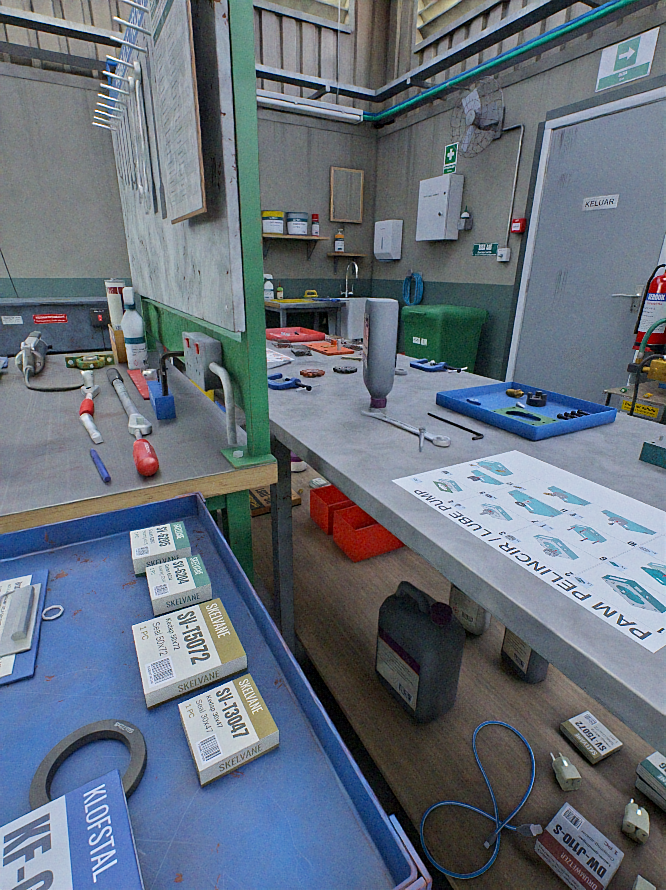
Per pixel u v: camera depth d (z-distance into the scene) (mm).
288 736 344
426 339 3418
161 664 383
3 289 3412
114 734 339
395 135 4178
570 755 934
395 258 4366
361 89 4062
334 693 1065
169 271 976
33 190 3309
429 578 1464
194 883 262
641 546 509
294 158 4102
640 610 412
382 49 4400
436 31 3943
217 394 4273
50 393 1082
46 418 906
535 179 3045
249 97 559
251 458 717
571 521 557
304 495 1987
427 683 946
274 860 272
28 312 3042
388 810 1031
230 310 643
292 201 4216
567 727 972
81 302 3152
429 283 4106
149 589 483
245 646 426
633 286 2643
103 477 640
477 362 3761
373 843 280
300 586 1419
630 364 2247
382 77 4486
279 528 1097
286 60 4037
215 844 279
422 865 242
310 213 4333
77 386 1121
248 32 537
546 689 1081
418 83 3774
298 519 1796
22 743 337
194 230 742
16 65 3055
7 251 3351
